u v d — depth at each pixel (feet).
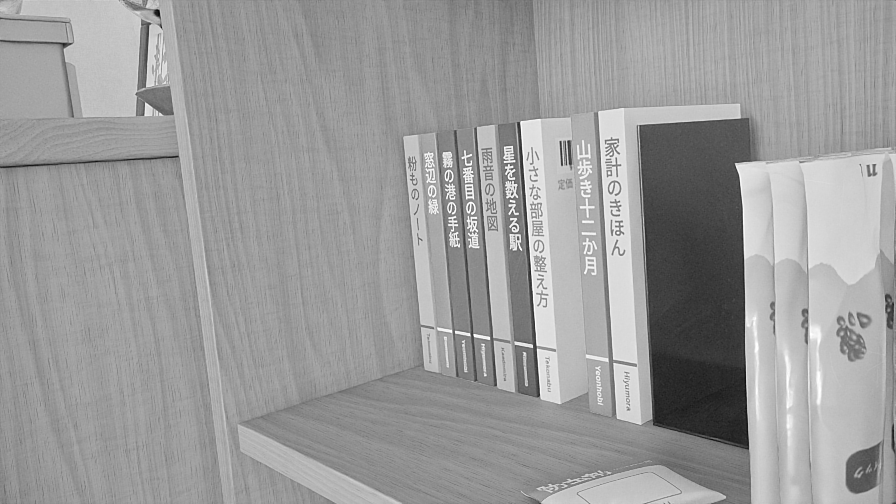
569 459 1.043
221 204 1.286
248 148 1.315
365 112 1.476
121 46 3.888
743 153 1.285
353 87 1.455
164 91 1.492
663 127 1.124
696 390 1.213
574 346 1.290
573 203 1.274
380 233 1.510
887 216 0.594
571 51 1.716
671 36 1.521
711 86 1.471
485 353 1.397
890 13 1.224
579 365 1.300
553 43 1.752
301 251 1.392
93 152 1.235
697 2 1.469
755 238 0.596
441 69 1.601
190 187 1.270
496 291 1.349
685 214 1.173
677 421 1.136
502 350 1.360
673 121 1.176
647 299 1.115
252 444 1.278
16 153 1.162
